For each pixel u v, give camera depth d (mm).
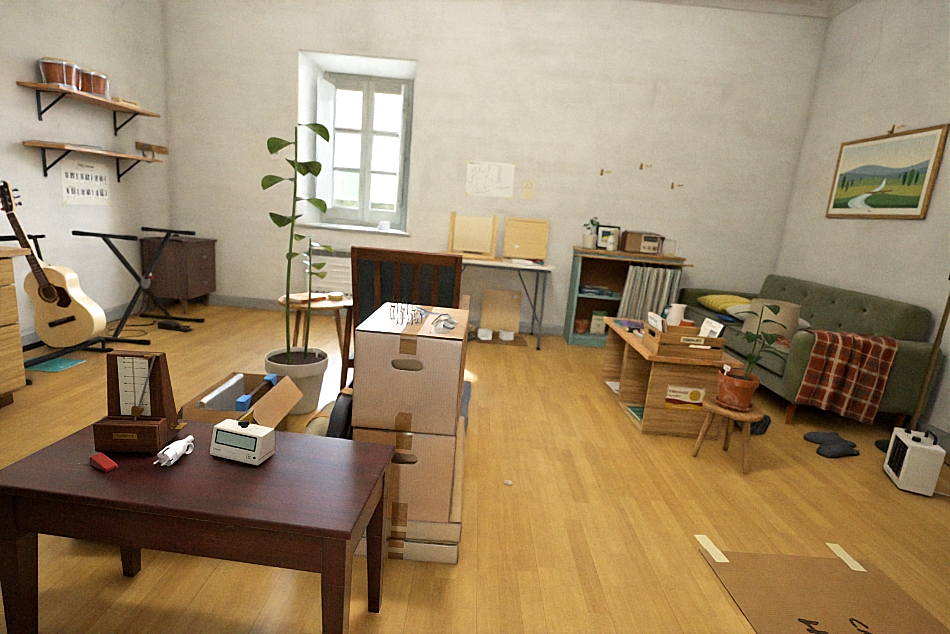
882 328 2958
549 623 1332
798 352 2753
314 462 1124
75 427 2135
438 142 4237
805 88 4103
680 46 4050
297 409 2435
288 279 2357
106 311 3701
